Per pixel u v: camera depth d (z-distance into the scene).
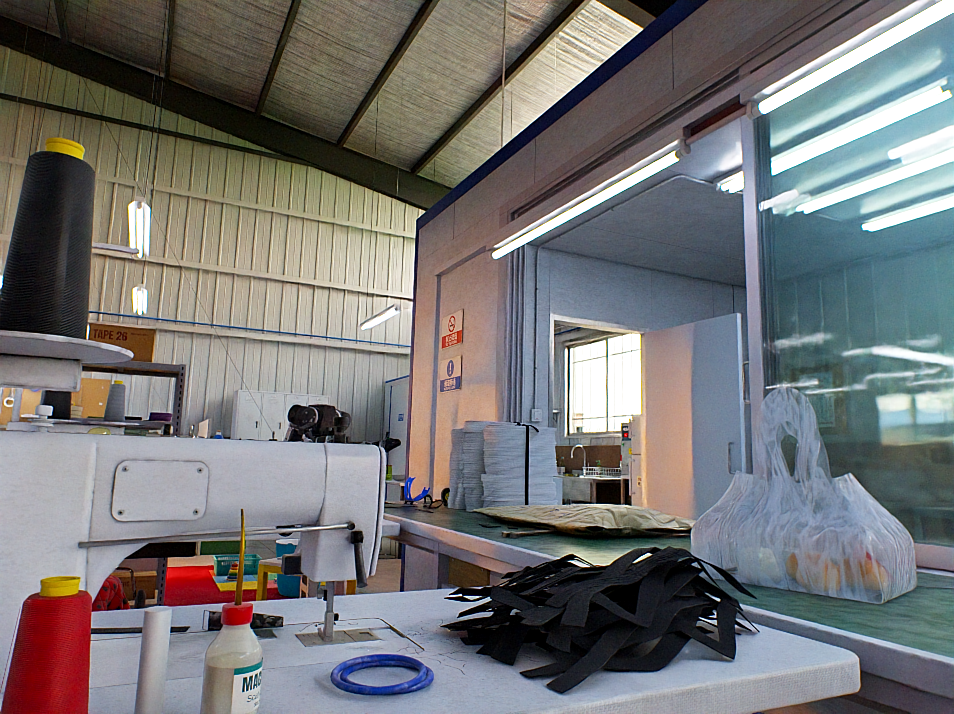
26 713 0.454
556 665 0.715
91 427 1.929
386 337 10.113
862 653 0.841
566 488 7.199
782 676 0.737
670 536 2.026
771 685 0.728
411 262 10.471
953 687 0.746
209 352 8.957
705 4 2.289
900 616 0.992
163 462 0.702
